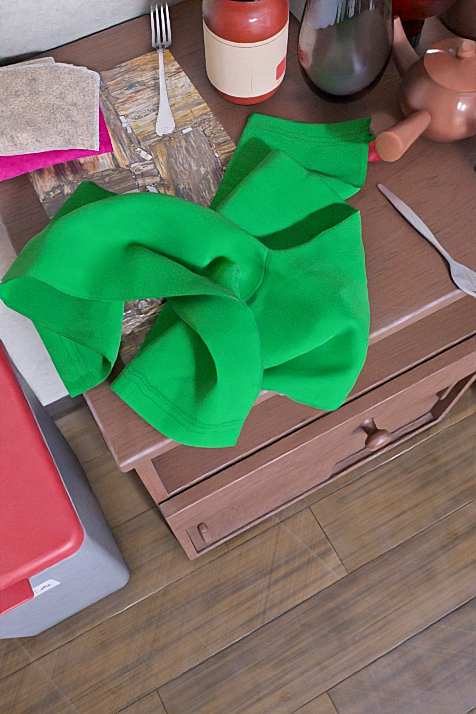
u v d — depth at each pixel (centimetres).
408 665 121.2
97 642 123.2
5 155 61.2
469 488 134.8
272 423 79.8
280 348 52.4
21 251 55.6
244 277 56.4
